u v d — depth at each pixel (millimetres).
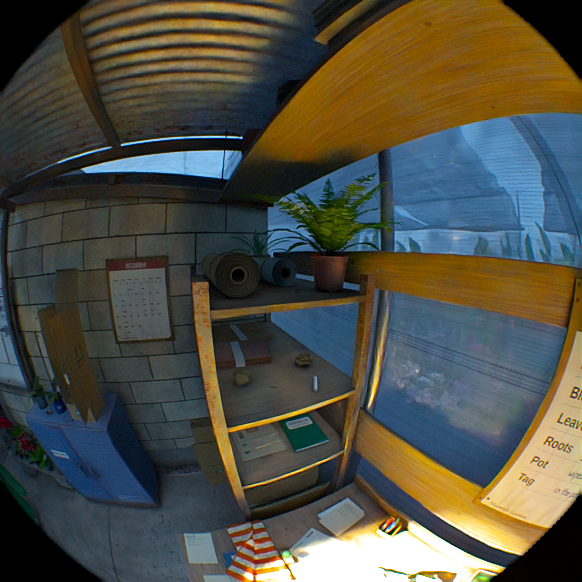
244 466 619
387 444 611
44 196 671
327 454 693
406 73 192
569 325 167
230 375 746
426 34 98
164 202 1170
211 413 450
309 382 719
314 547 365
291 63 561
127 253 1104
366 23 117
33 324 743
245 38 391
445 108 247
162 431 1296
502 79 103
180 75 507
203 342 427
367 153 520
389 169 616
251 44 422
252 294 617
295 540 401
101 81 314
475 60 101
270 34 379
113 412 894
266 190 933
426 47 123
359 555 302
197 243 1312
